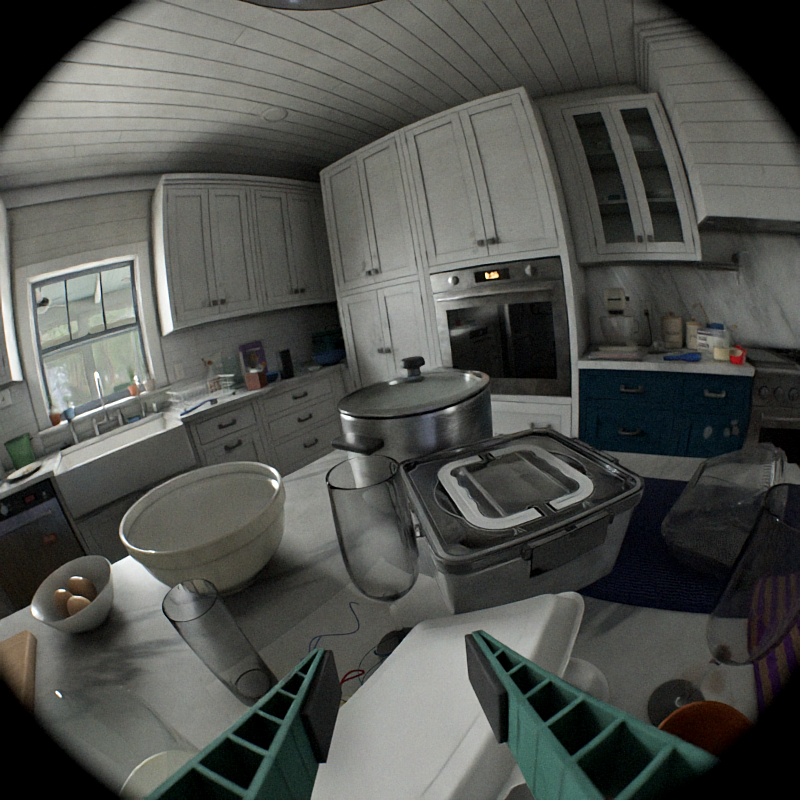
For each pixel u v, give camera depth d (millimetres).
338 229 2194
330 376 2493
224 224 1951
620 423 1466
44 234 1118
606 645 229
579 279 1653
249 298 2199
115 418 1665
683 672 157
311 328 3059
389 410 479
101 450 1543
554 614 153
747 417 988
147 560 284
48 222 1116
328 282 2746
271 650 292
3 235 791
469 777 72
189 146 1529
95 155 1077
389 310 2147
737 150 651
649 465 520
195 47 695
